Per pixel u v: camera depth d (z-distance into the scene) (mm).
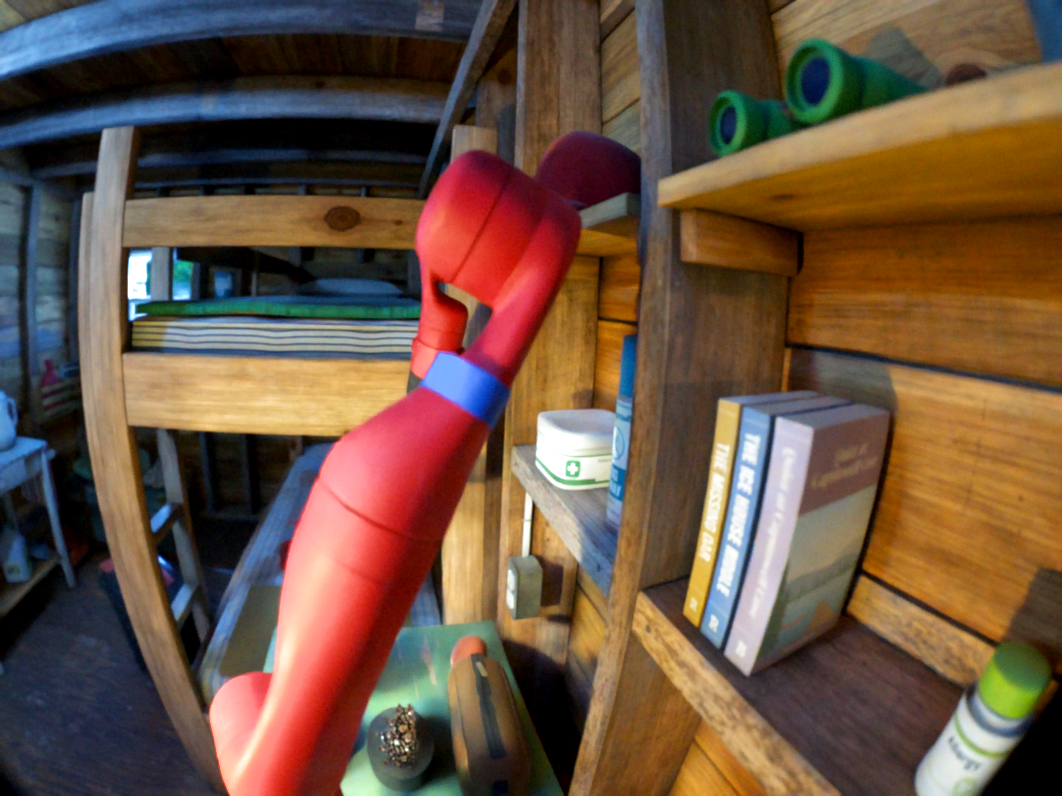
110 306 666
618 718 357
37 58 657
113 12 722
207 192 2415
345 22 908
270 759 183
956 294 197
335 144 2040
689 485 344
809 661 219
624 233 458
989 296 170
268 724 190
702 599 282
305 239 766
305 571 225
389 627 235
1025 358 143
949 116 99
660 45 311
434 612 1306
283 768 185
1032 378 137
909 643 190
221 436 2642
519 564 723
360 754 459
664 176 321
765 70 338
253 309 817
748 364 351
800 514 212
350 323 868
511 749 403
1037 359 134
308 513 243
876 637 218
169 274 1029
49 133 1129
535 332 283
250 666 915
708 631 268
